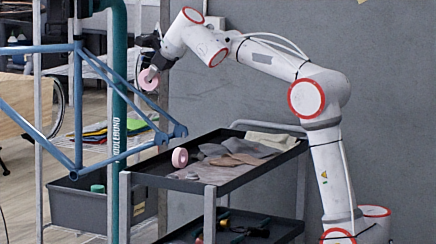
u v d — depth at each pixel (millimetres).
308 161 4168
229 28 4231
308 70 3227
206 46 3299
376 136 4008
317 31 4047
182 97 4399
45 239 5654
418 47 3863
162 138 3673
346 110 4048
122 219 3605
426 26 3834
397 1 3870
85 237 5687
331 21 4011
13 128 6701
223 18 4216
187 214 4495
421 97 3892
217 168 3729
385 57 3932
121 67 4094
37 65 4952
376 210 3218
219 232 4046
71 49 3863
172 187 3511
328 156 3066
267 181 4275
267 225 4128
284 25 4110
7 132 6655
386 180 4021
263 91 4208
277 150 3938
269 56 3296
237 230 4059
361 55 3977
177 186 3501
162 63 3416
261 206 4310
